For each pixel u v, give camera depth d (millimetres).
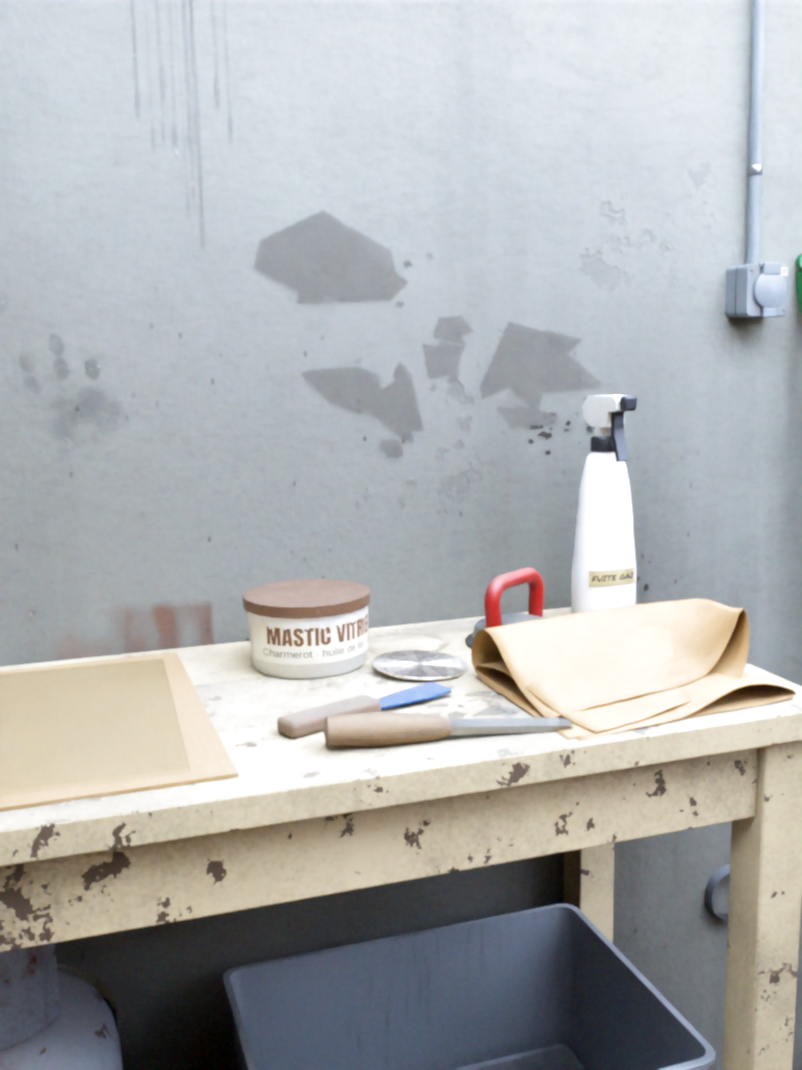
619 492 1259
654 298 1369
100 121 1134
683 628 1094
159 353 1190
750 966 1042
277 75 1183
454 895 1415
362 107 1217
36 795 823
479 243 1286
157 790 838
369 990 1315
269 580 1270
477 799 919
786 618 1512
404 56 1223
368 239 1241
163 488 1215
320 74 1197
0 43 1092
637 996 1227
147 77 1141
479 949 1356
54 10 1103
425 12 1222
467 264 1285
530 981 1384
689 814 991
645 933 1521
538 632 1071
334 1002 1302
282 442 1249
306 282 1227
